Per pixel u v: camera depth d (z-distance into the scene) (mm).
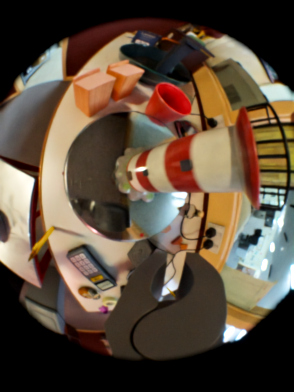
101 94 142
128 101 231
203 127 389
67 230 186
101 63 160
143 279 59
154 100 187
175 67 246
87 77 101
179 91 198
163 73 225
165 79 194
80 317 635
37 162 611
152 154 101
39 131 565
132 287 50
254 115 177
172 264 339
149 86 254
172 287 366
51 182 167
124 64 128
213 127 318
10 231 86
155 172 95
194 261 81
